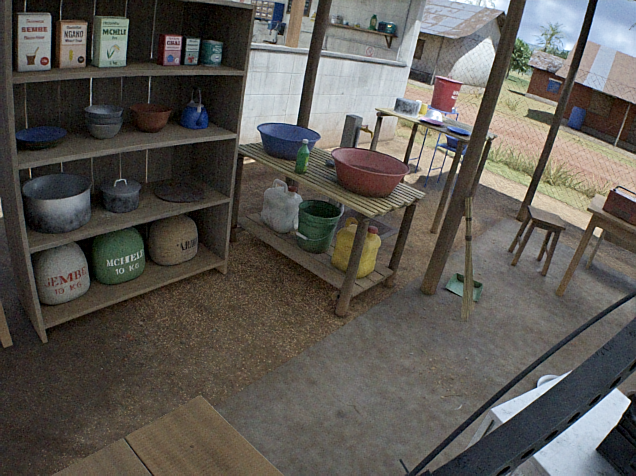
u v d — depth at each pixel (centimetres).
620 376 34.2
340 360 206.0
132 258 205.8
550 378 216.5
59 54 140.0
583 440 72.4
